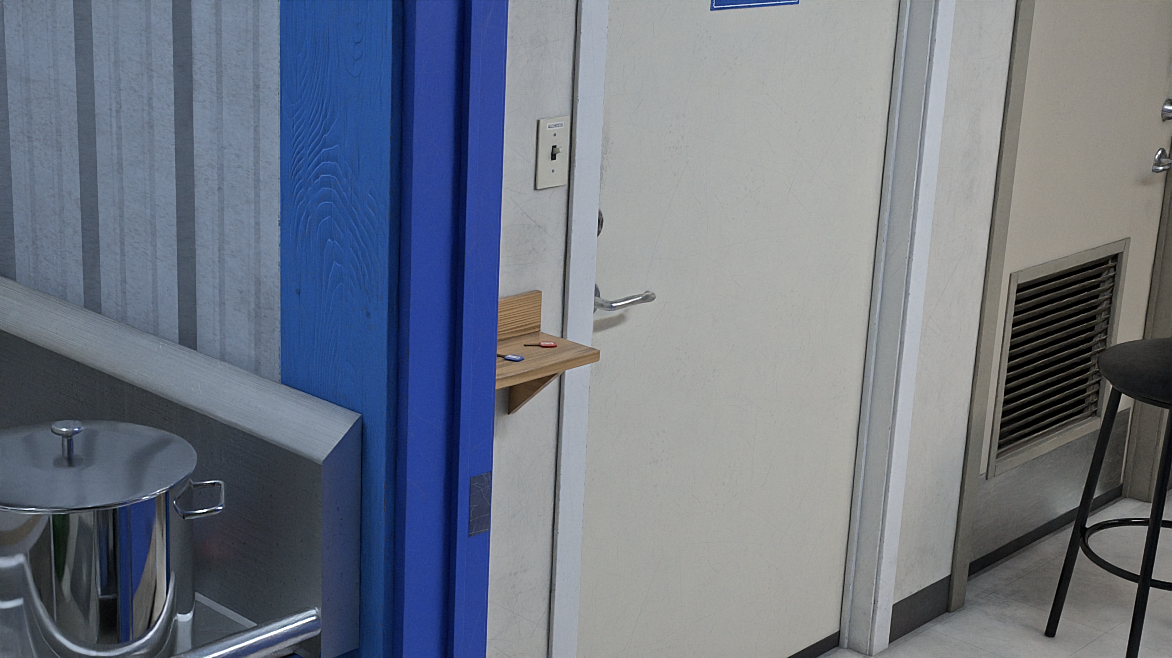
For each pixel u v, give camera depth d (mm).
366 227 2046
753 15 3346
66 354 2430
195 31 2262
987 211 4038
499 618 3073
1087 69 4403
